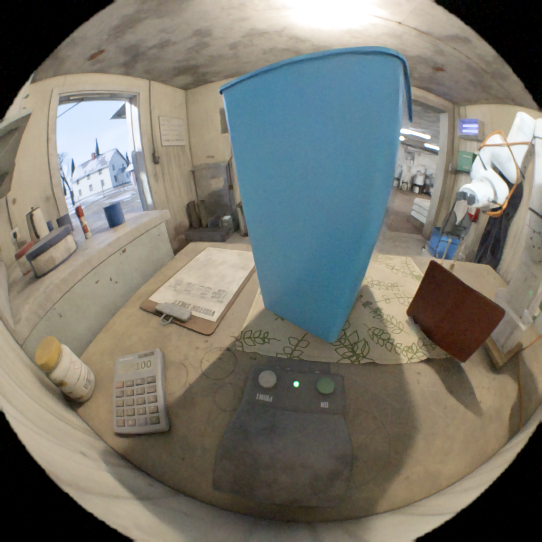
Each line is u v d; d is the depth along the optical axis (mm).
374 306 365
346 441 106
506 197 183
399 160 148
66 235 297
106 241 369
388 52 58
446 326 235
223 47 900
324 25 574
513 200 721
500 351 172
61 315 222
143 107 1236
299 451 101
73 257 308
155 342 300
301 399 173
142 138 1398
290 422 137
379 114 99
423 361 239
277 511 85
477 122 895
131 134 1339
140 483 67
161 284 451
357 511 67
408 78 86
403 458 117
